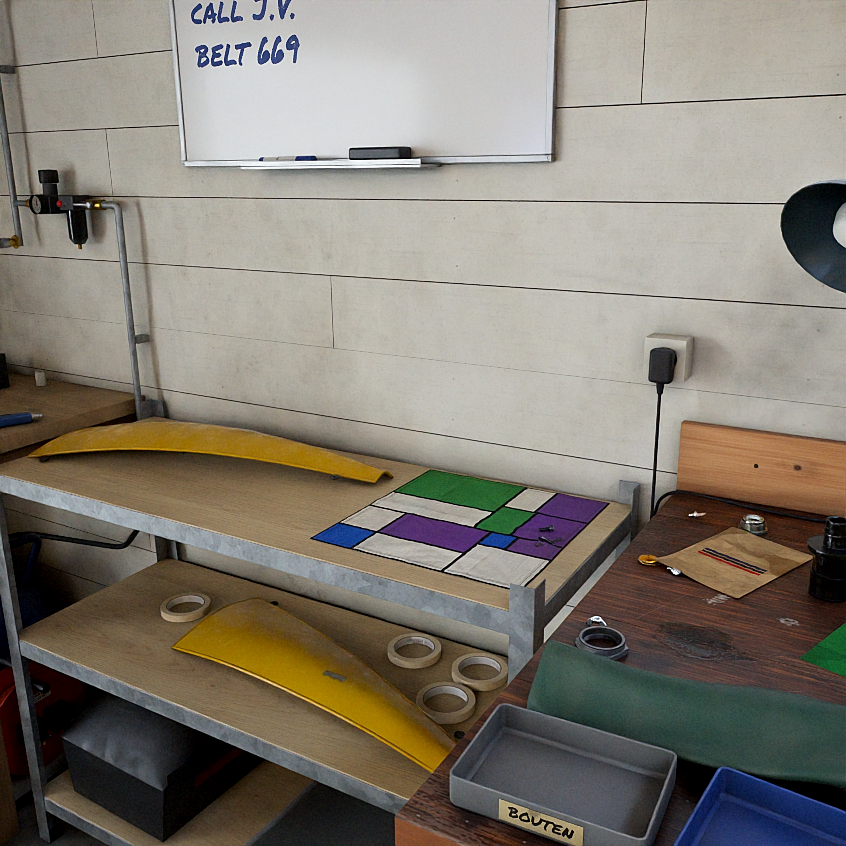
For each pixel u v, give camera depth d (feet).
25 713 5.931
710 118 4.165
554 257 4.741
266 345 5.968
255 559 4.390
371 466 5.214
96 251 6.616
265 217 5.698
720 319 4.371
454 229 5.011
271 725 4.838
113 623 5.947
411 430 5.522
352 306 5.516
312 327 5.724
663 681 2.630
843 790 2.408
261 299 5.890
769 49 3.965
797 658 3.052
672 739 2.507
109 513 4.914
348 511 4.747
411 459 5.575
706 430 4.480
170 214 6.127
